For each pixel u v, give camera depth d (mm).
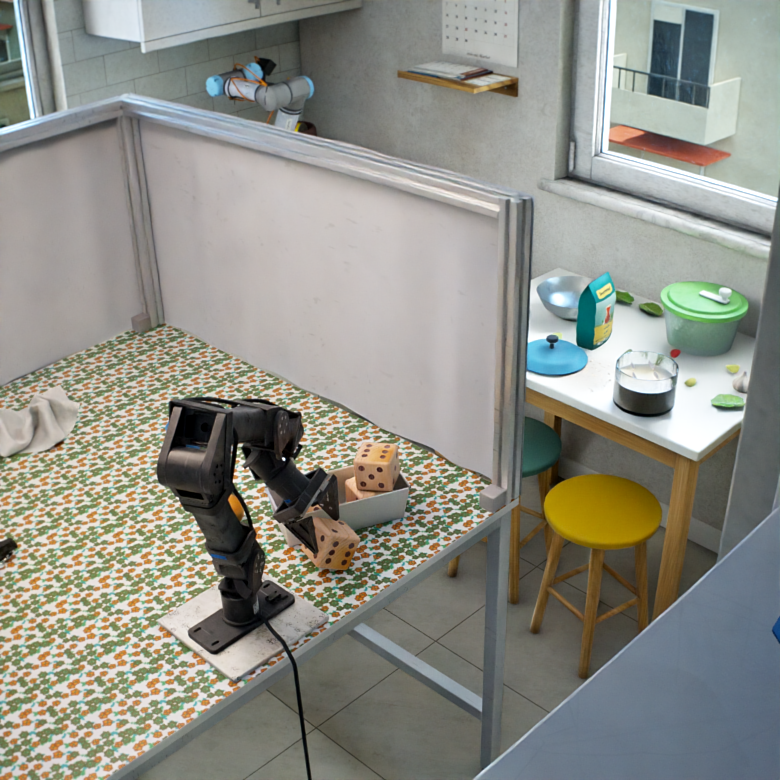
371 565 1942
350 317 2252
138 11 2762
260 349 2528
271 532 2024
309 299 2311
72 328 2616
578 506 2718
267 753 2641
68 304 2578
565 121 3044
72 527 2039
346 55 3476
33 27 2923
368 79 3457
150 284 2688
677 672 153
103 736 1597
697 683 151
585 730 144
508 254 1811
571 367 2680
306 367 2429
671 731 144
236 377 2523
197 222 2481
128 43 3111
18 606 1846
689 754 140
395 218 2013
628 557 3279
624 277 3099
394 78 3374
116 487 2151
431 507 2087
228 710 1704
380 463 1965
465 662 2910
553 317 2953
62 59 2970
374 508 2011
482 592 3150
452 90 3229
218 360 2596
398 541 1999
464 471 2188
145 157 2511
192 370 2556
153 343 2679
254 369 2554
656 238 2957
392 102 3430
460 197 1825
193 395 2456
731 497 255
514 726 2715
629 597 3124
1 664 1723
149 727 1614
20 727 1607
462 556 3290
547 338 2705
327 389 2421
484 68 3076
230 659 1726
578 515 2686
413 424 2261
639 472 3398
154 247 2658
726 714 146
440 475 2177
